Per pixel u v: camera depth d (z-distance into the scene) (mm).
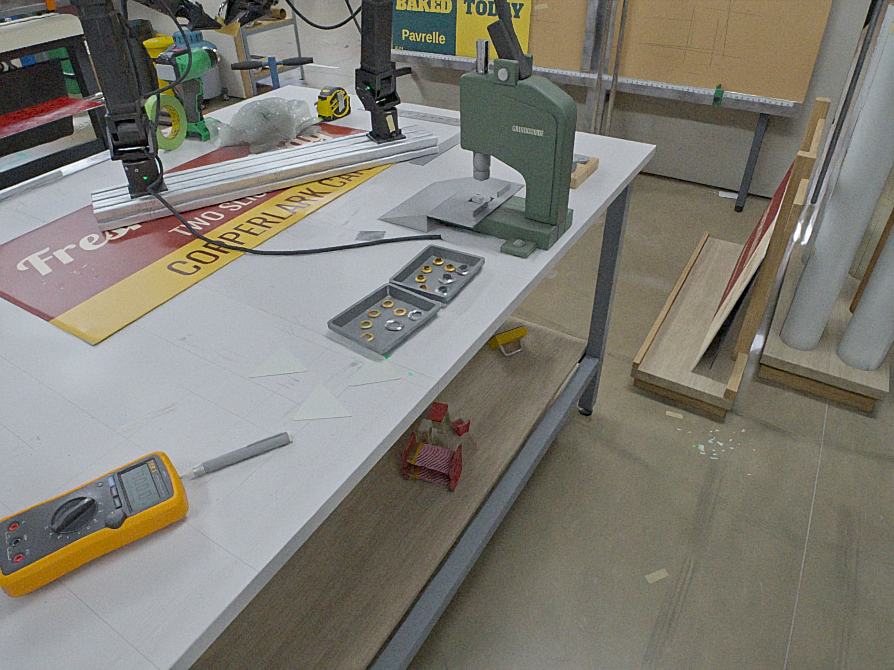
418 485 1362
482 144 999
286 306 894
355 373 768
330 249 1019
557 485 1676
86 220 1151
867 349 1811
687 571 1452
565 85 3416
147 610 515
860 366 1850
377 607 1129
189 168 1354
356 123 1583
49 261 1023
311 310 884
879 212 2133
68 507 564
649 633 1331
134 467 602
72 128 2952
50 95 2749
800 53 2581
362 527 1275
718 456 1744
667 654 1292
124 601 522
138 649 487
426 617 1130
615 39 2968
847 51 2622
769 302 2376
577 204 1156
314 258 1008
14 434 689
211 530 582
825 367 1870
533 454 1453
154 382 761
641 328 2254
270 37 7042
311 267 984
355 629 1095
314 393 738
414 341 820
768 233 1748
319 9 8698
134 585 534
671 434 1819
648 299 2409
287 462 651
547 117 910
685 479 1680
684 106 3133
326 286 937
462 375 1665
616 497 1637
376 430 687
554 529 1561
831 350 1938
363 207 1164
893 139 1508
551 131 918
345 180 1269
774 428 1827
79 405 728
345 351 805
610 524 1568
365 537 1255
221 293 927
